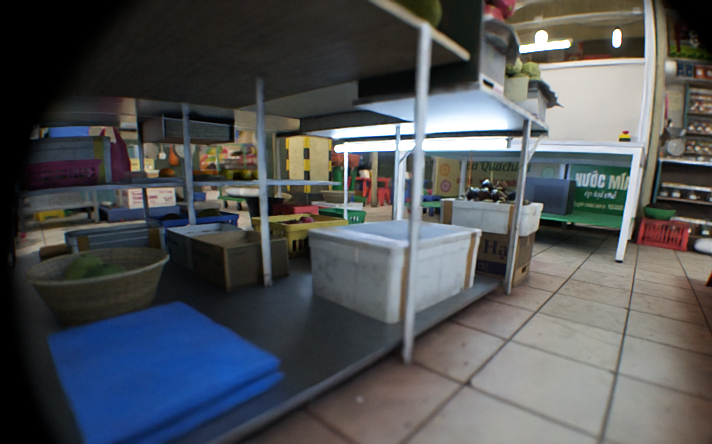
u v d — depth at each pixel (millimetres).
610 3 4751
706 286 1636
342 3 574
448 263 1118
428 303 1075
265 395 612
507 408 694
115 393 478
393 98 1053
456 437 609
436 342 974
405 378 792
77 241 1237
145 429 444
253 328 879
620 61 2787
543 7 5419
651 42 1719
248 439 577
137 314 763
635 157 1934
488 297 1371
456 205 1561
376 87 1072
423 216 4288
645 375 813
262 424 559
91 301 782
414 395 730
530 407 697
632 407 688
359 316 984
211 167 8888
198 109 1577
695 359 886
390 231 1133
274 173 6612
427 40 660
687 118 4199
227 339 676
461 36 866
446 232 1159
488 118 1277
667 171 3143
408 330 822
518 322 1135
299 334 858
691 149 4205
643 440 587
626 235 2051
